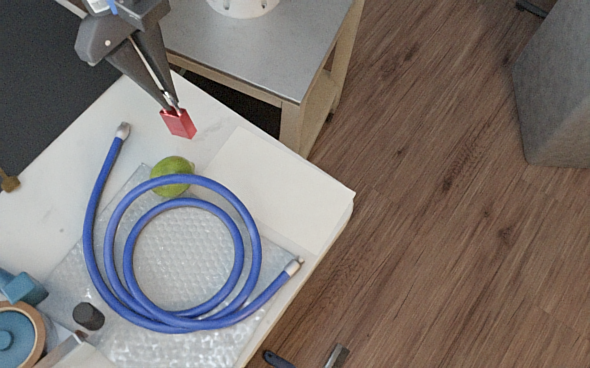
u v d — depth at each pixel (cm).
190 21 106.0
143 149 84.9
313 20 107.5
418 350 145.4
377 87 177.6
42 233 78.9
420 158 168.1
